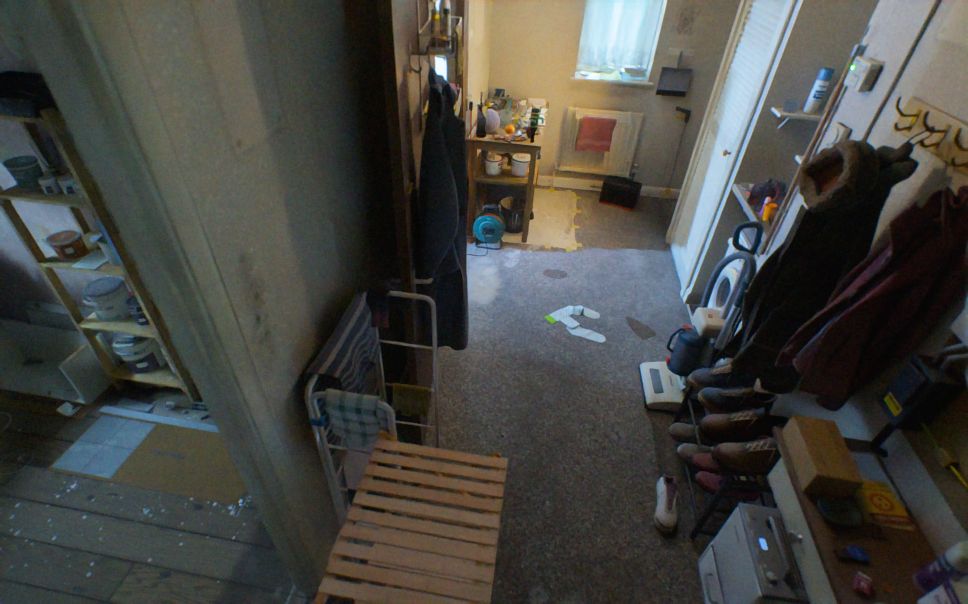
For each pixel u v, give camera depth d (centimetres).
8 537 194.4
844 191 132.0
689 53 388.2
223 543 195.5
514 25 398.2
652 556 197.2
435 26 176.9
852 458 128.1
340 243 156.3
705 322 230.1
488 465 118.9
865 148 131.5
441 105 148.3
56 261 206.5
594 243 392.7
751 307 176.8
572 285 345.3
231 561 190.1
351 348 141.9
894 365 138.1
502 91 420.8
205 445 230.8
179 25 80.3
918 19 146.5
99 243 198.1
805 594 143.2
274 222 116.4
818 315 139.7
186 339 99.2
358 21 148.2
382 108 178.0
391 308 222.3
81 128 73.9
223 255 99.2
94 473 217.2
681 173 449.3
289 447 139.4
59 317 266.1
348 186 156.8
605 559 195.6
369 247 183.3
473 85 355.9
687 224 353.2
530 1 386.0
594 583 188.3
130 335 242.9
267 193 111.9
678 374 251.0
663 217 432.7
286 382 132.6
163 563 188.7
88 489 211.6
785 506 135.3
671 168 448.0
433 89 149.1
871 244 142.7
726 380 207.6
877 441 133.7
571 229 409.3
